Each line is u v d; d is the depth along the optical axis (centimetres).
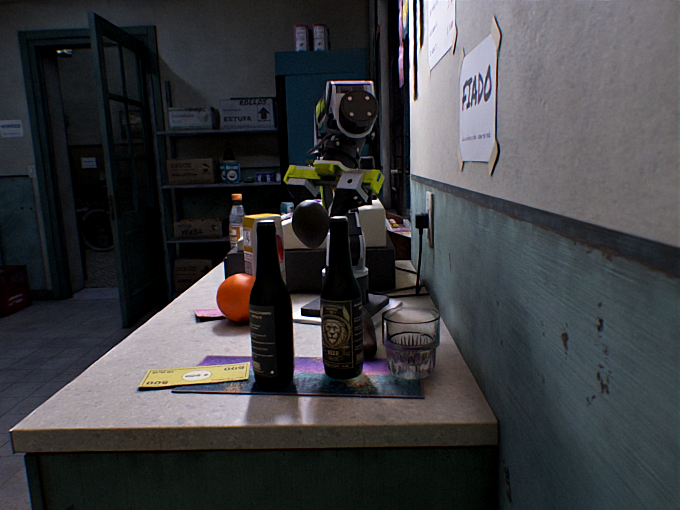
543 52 46.0
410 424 64.2
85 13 459.9
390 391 72.3
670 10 27.6
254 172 480.9
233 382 77.0
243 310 102.6
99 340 385.3
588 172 37.8
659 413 29.6
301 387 74.6
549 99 44.9
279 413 67.7
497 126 61.2
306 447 65.1
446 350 87.5
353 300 74.6
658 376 29.6
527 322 52.1
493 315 65.1
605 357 35.8
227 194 485.3
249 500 66.7
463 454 64.7
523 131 52.0
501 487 63.6
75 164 796.9
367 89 92.2
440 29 97.2
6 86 473.2
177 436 65.3
